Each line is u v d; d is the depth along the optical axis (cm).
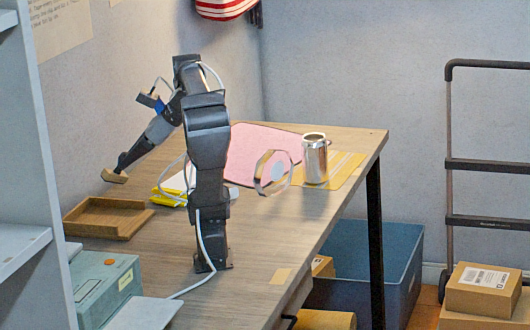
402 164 340.3
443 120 332.3
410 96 331.3
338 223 347.3
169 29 266.9
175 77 200.6
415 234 343.5
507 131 329.8
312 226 217.2
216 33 298.1
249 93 327.4
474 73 324.8
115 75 239.4
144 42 253.2
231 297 189.3
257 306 186.2
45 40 209.2
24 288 152.9
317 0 325.4
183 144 261.6
